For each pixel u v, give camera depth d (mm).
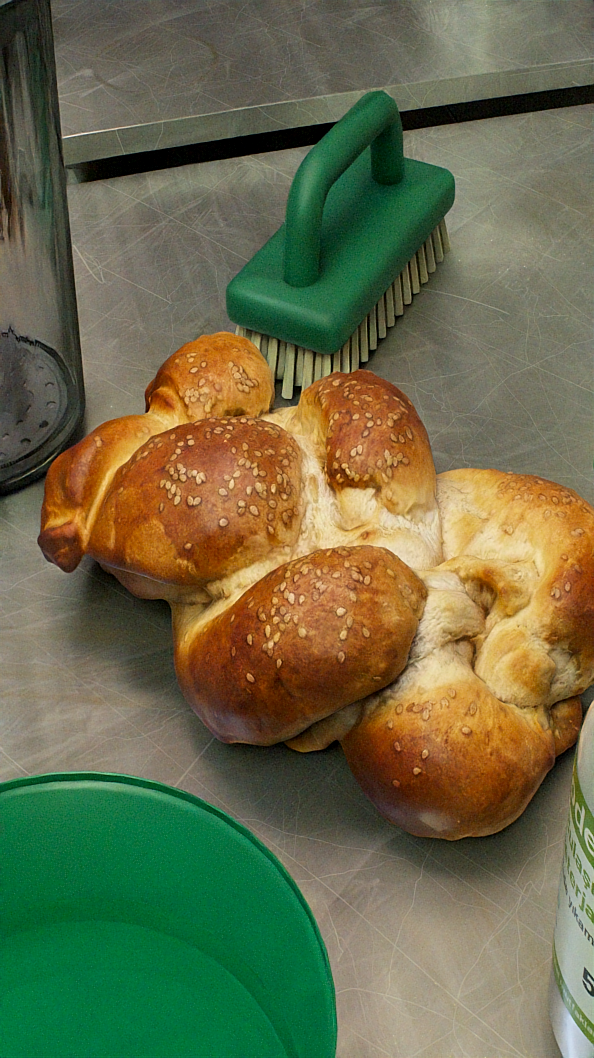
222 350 579
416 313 717
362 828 502
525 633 499
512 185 802
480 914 476
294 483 521
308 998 415
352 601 476
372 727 486
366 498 522
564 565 505
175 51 877
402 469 521
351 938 471
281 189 802
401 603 482
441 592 496
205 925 458
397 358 691
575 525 516
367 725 488
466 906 479
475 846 495
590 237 763
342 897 482
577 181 804
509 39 882
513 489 534
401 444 524
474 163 819
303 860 493
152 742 530
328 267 667
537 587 508
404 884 485
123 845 458
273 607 482
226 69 858
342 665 474
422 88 845
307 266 652
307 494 525
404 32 890
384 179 717
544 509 523
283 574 488
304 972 417
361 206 704
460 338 701
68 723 537
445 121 1486
